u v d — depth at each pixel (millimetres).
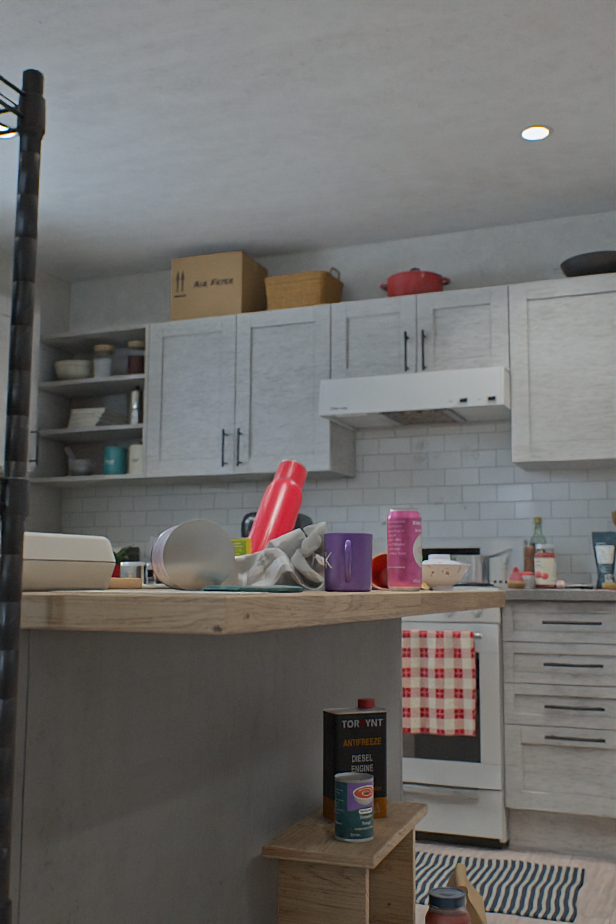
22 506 1041
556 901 2836
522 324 3856
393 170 3715
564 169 3694
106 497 4886
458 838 3487
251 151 3560
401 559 1819
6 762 1007
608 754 3308
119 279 5025
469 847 3451
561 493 4037
